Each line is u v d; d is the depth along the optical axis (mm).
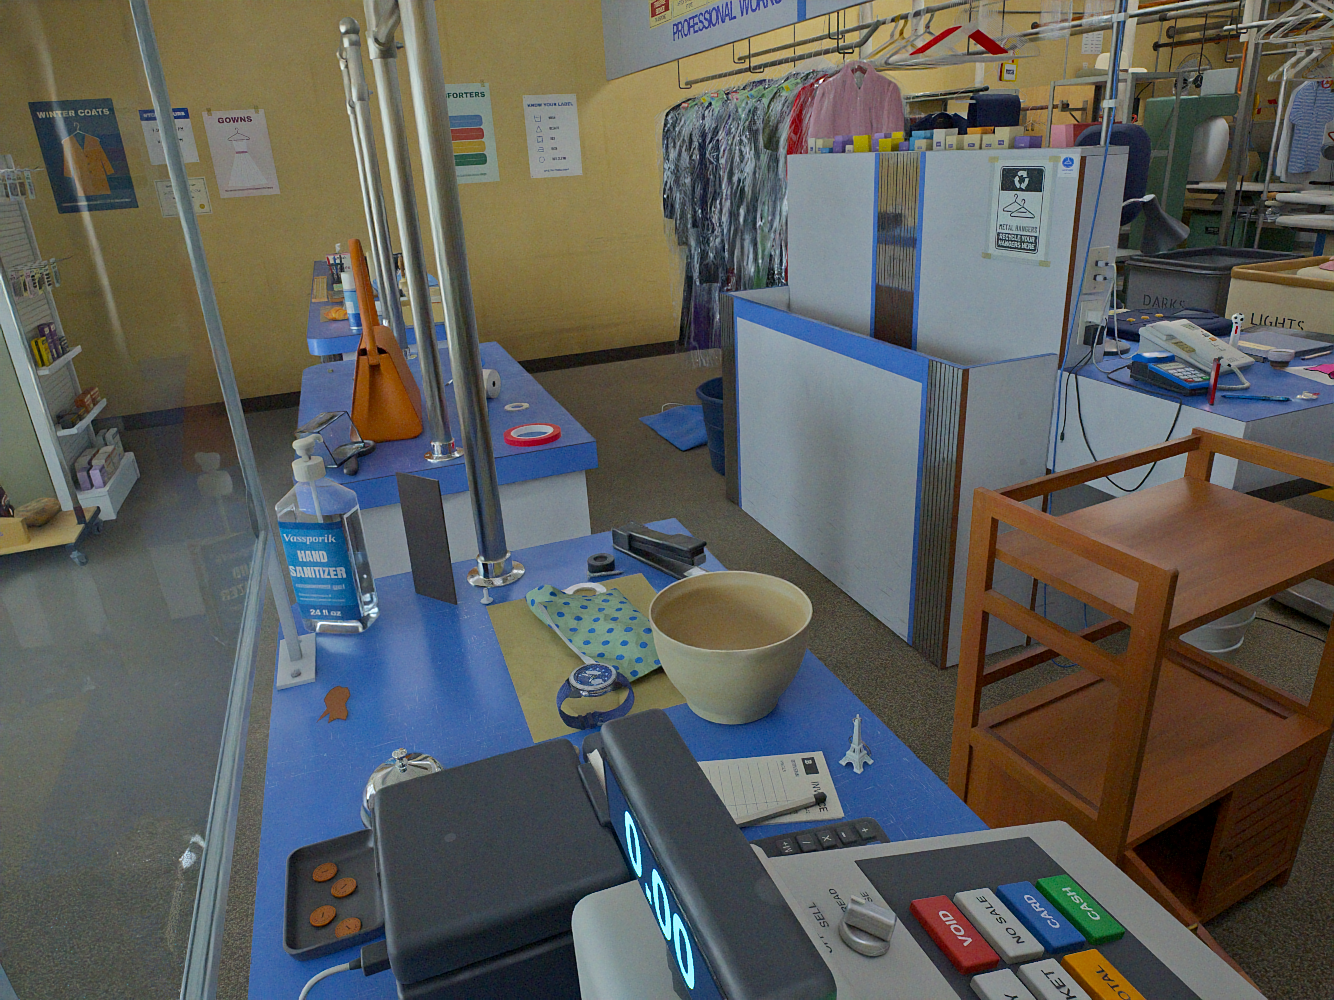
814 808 729
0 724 2462
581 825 536
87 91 4698
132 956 1697
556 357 6184
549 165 5731
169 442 5045
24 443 3708
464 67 5352
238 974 1650
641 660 936
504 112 5523
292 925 631
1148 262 4794
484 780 579
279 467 4507
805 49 6101
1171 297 4706
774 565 3165
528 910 482
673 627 904
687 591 912
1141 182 3531
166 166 4952
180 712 2481
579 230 5948
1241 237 7021
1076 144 3741
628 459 4335
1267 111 7869
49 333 3834
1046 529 1328
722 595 927
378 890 664
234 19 4837
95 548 3633
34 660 2792
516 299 5948
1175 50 7265
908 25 6321
